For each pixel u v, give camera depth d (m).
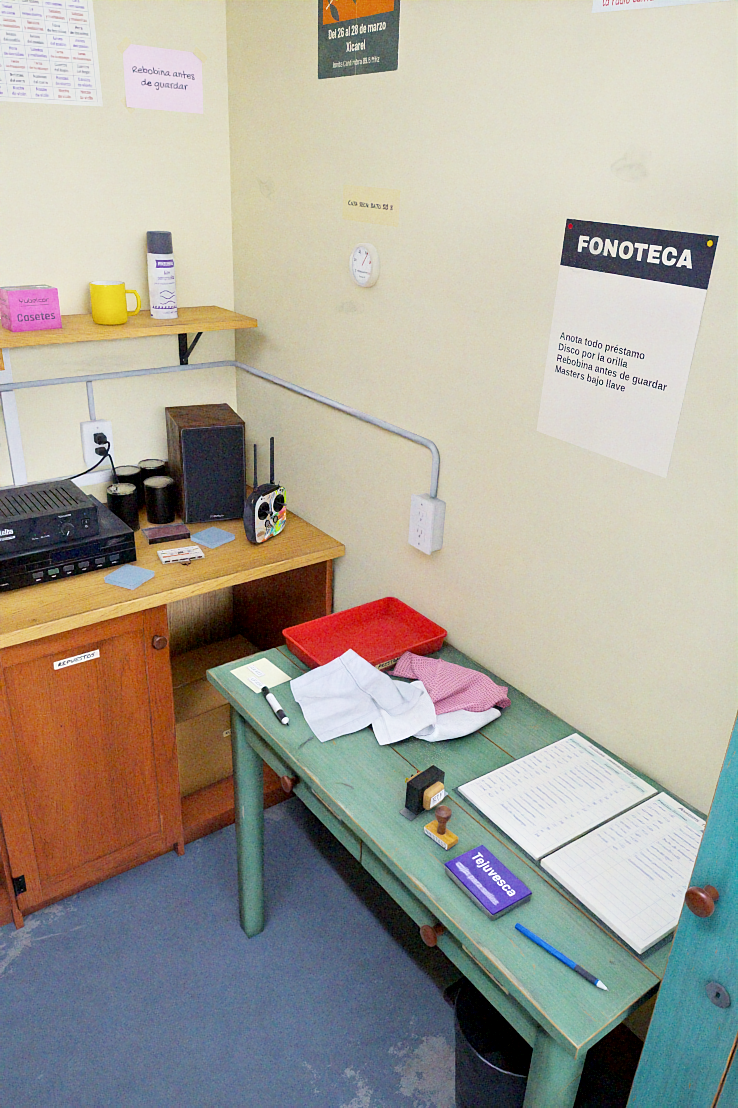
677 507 1.323
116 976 1.910
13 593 1.827
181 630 2.627
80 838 2.010
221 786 2.371
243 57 2.016
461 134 1.510
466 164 1.517
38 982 1.889
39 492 1.938
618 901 1.206
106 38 1.903
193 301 2.257
